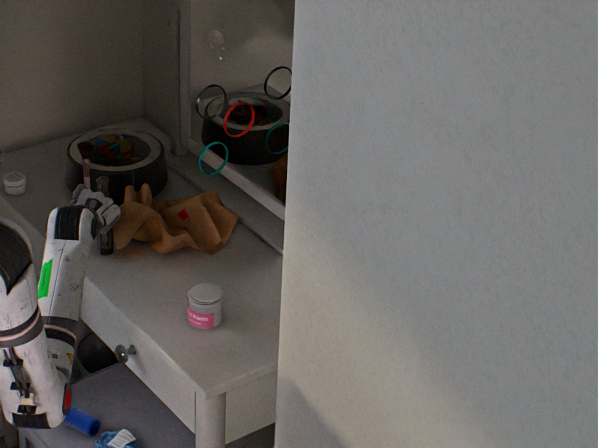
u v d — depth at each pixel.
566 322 1.144
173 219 2.490
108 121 2.903
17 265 1.697
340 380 1.478
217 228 2.416
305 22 1.335
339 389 1.485
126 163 2.581
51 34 2.711
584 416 1.160
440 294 1.280
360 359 1.431
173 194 2.625
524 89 1.104
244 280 2.372
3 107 2.719
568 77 1.059
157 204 2.544
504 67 1.116
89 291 2.391
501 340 1.224
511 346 1.215
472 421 1.297
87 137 2.639
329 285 1.440
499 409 1.256
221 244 2.464
